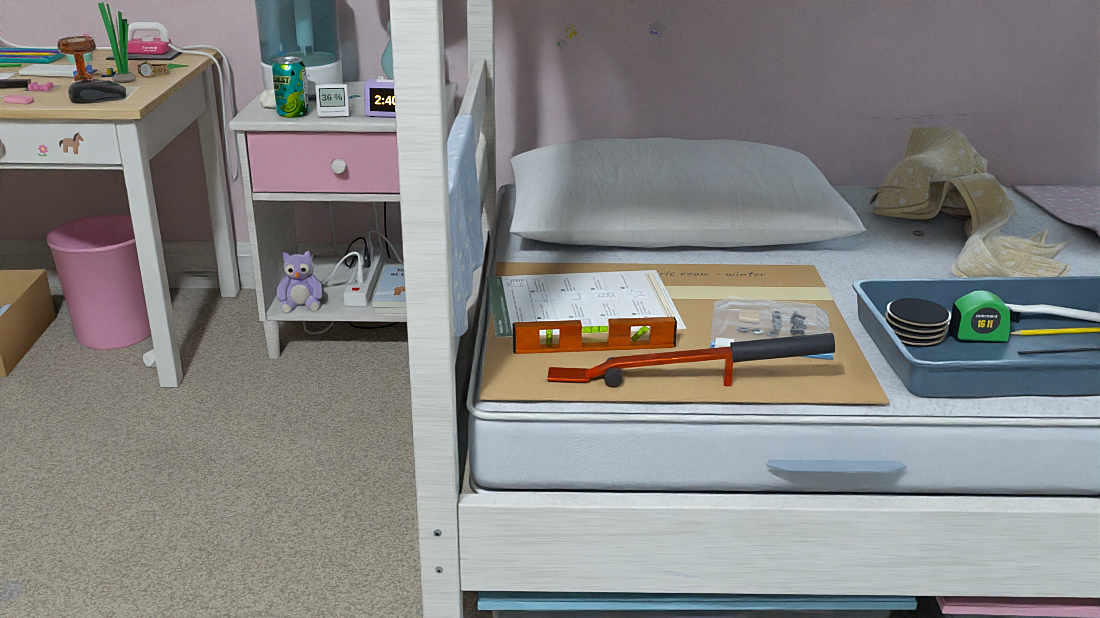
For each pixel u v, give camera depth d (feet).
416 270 4.019
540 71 8.425
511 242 6.196
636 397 4.561
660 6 8.203
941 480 4.635
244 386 7.671
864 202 6.882
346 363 7.992
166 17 8.272
